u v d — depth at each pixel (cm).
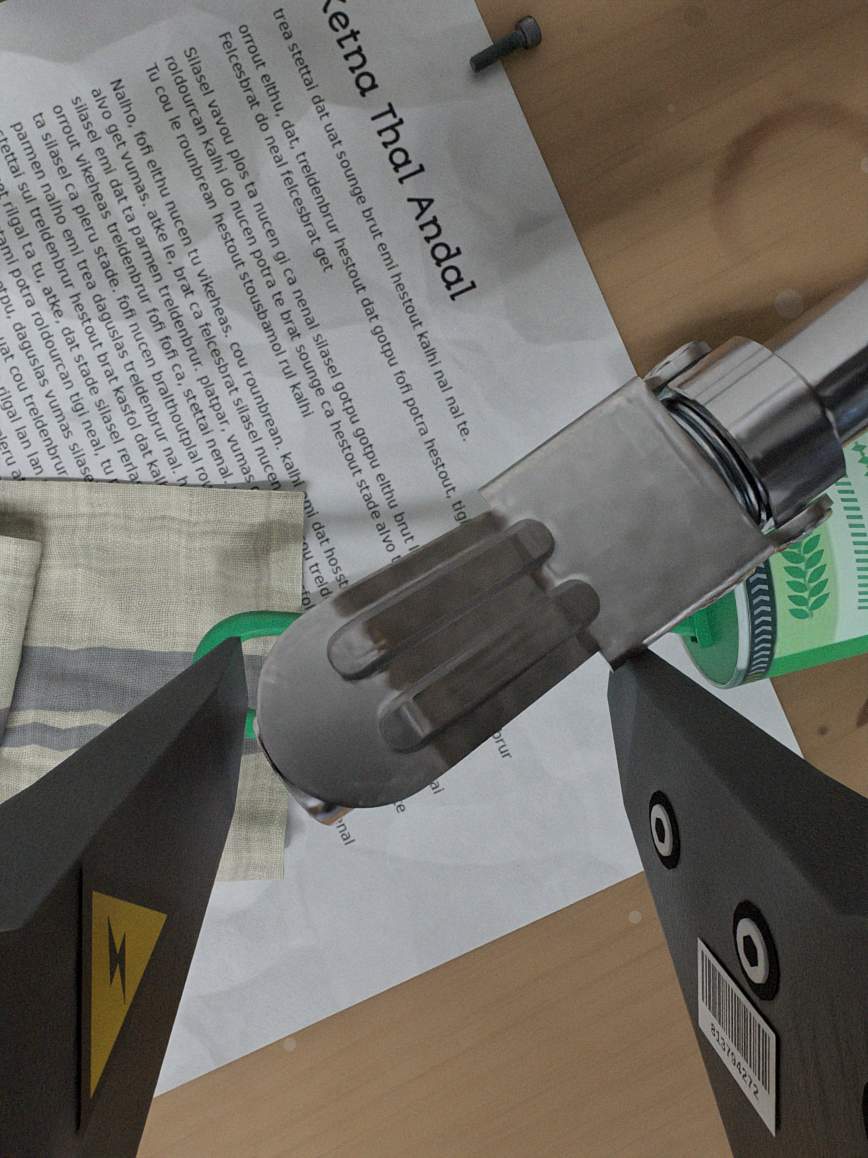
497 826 24.9
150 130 24.0
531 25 23.7
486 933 25.0
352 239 24.3
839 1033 7.3
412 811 24.8
